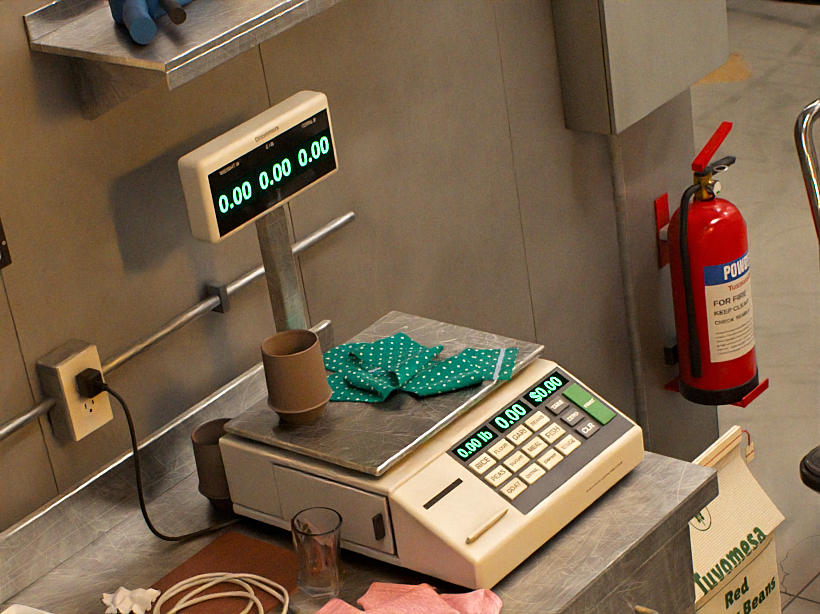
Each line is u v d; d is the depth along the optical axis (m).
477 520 2.793
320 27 3.227
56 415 2.965
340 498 2.858
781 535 4.434
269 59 3.158
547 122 3.722
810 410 4.849
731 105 6.453
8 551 2.928
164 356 3.127
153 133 3.013
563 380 3.002
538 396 2.970
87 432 2.978
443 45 3.459
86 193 2.941
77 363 2.935
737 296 4.014
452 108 3.512
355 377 2.983
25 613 2.833
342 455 2.835
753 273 5.477
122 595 2.901
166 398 3.149
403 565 2.842
